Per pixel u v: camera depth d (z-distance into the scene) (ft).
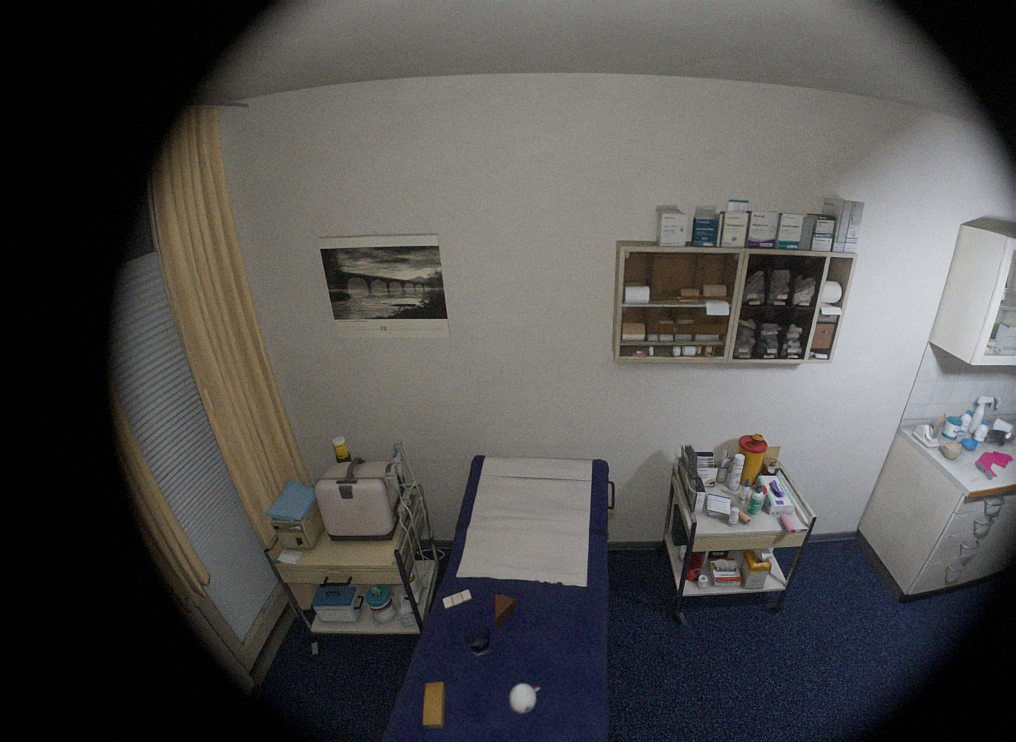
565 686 4.189
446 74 4.985
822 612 7.017
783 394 7.077
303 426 7.216
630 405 7.119
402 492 6.318
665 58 4.312
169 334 4.727
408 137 5.348
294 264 6.012
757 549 6.621
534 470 6.654
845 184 5.656
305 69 4.114
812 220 5.393
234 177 5.430
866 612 6.923
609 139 5.421
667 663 6.316
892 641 6.313
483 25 3.312
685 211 5.820
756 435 7.121
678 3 2.810
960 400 7.194
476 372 6.815
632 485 7.846
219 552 5.425
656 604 7.336
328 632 6.115
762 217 5.384
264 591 6.357
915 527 6.788
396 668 6.088
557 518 6.083
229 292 5.020
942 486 6.244
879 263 6.138
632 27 3.383
